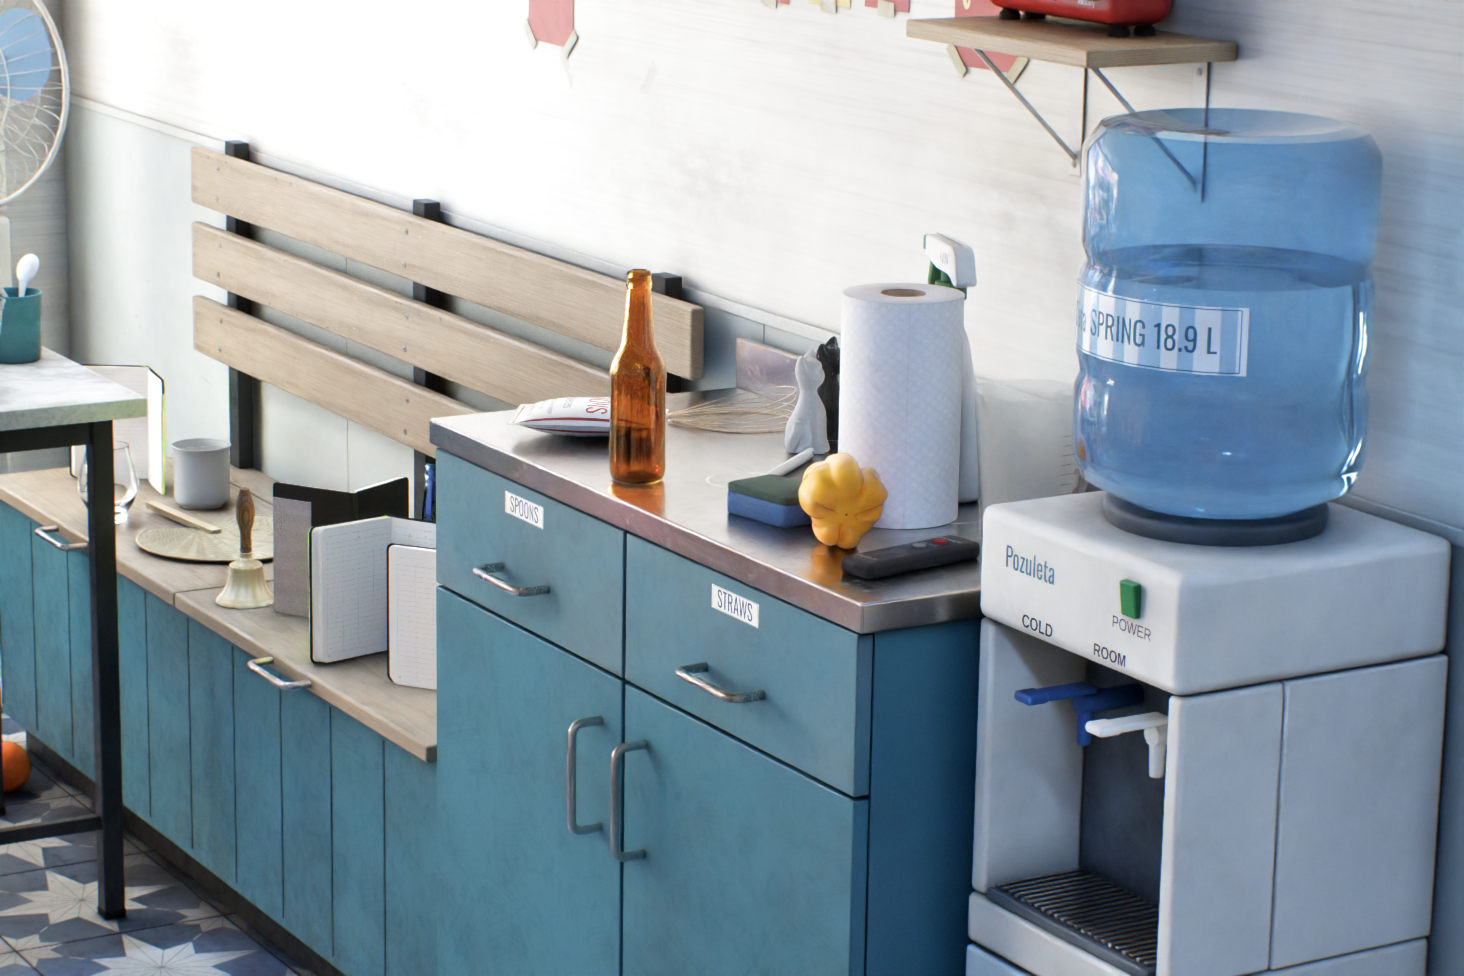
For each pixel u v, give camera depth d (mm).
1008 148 3715
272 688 4605
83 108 6103
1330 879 3158
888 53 3896
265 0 5377
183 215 5750
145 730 5034
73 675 5279
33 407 4608
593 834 3768
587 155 4529
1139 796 3285
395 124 5020
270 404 5515
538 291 4563
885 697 3291
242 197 5388
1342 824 3152
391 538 4529
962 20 3530
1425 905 3227
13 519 5446
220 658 4753
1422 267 3174
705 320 4303
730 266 4243
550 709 3826
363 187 5122
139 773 5074
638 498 3640
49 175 6204
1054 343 3680
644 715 3640
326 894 4519
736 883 3508
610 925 3756
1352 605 3104
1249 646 3051
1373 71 3204
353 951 4461
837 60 3988
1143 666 3061
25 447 4650
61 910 4883
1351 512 3243
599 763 3739
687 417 4038
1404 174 3182
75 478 5484
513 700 3903
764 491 3541
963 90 3777
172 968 4673
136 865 5070
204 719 4828
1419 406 3197
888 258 3939
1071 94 3604
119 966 4677
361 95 5110
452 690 4038
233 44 5503
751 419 4033
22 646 5472
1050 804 3346
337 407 5158
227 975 4652
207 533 5135
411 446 4950
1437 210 3149
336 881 4486
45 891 4957
